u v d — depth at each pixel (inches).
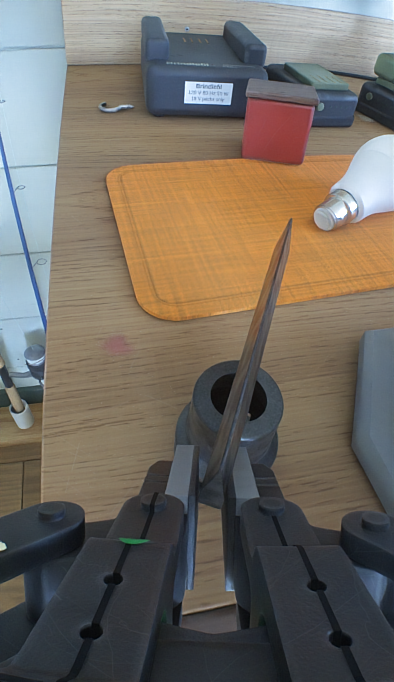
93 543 2.14
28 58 21.00
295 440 7.41
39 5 19.15
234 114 16.86
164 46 15.26
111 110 16.58
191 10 20.19
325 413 7.85
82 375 7.97
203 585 5.70
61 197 12.11
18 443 42.44
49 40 20.56
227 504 3.43
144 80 16.63
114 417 7.42
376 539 2.54
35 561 2.43
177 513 2.92
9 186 24.15
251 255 10.74
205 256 10.55
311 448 7.33
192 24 20.74
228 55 16.85
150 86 15.55
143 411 7.55
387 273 10.73
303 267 10.58
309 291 9.97
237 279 10.05
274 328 9.24
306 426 7.62
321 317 9.60
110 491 6.52
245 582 2.86
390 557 2.37
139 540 2.19
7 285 32.77
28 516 2.76
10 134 23.95
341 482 6.93
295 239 11.39
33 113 23.34
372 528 2.65
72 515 2.82
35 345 35.82
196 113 16.63
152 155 14.37
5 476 40.31
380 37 22.85
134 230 11.05
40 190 27.23
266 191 13.05
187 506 3.30
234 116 17.03
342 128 17.83
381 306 10.04
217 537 6.18
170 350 8.56
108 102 17.56
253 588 2.22
